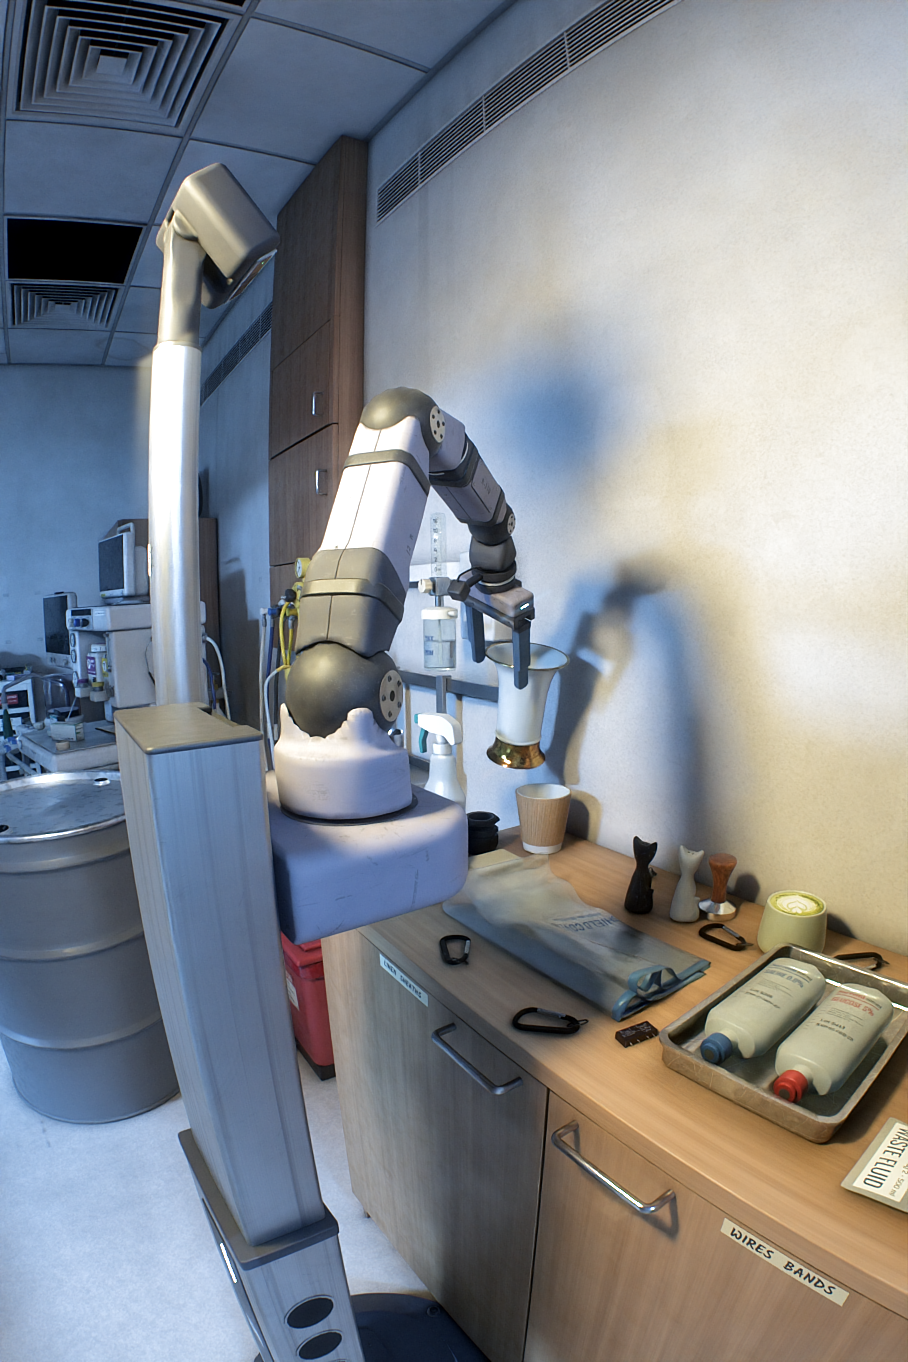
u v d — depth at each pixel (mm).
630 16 865
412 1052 875
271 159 1761
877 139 606
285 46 1220
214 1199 556
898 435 703
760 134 746
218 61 1236
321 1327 543
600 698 1210
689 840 1064
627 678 1150
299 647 590
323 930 508
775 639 901
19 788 1760
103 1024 1447
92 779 1887
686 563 1019
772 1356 373
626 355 1057
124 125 1430
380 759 563
